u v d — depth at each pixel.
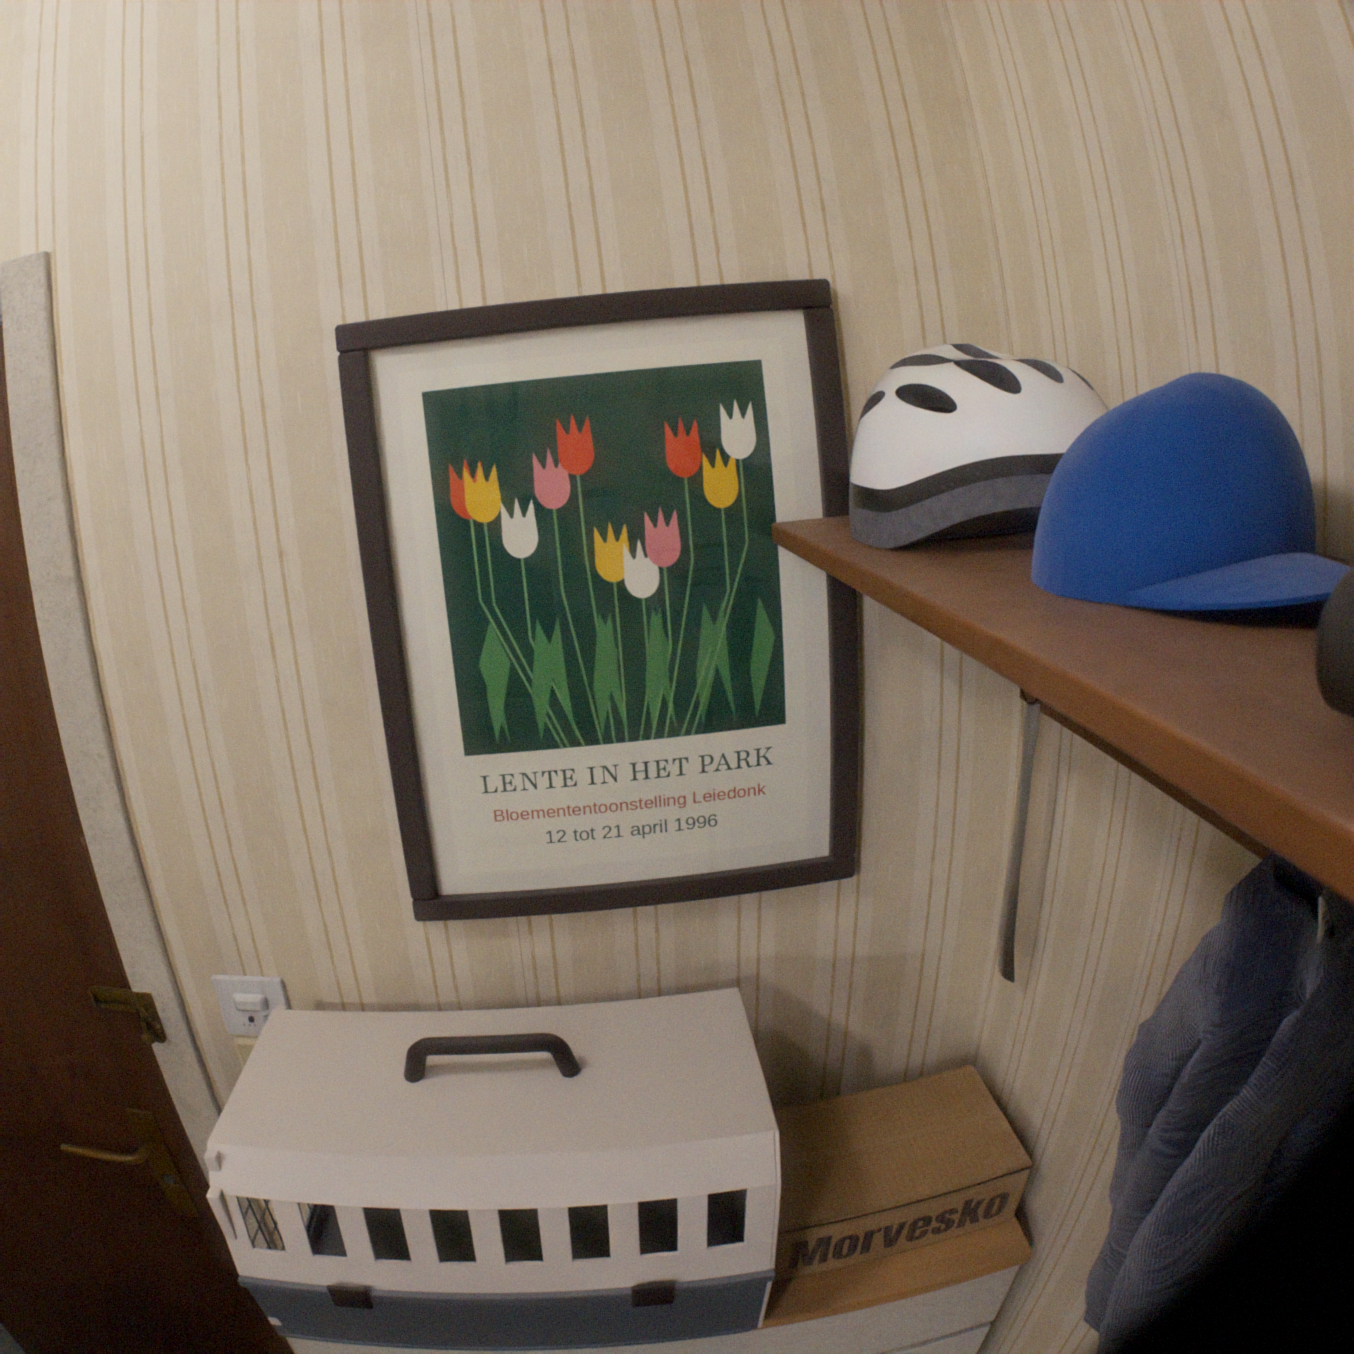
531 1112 0.655
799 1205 0.662
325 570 0.840
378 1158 0.608
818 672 0.813
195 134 0.797
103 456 0.841
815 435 0.787
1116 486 0.350
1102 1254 0.359
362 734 0.858
